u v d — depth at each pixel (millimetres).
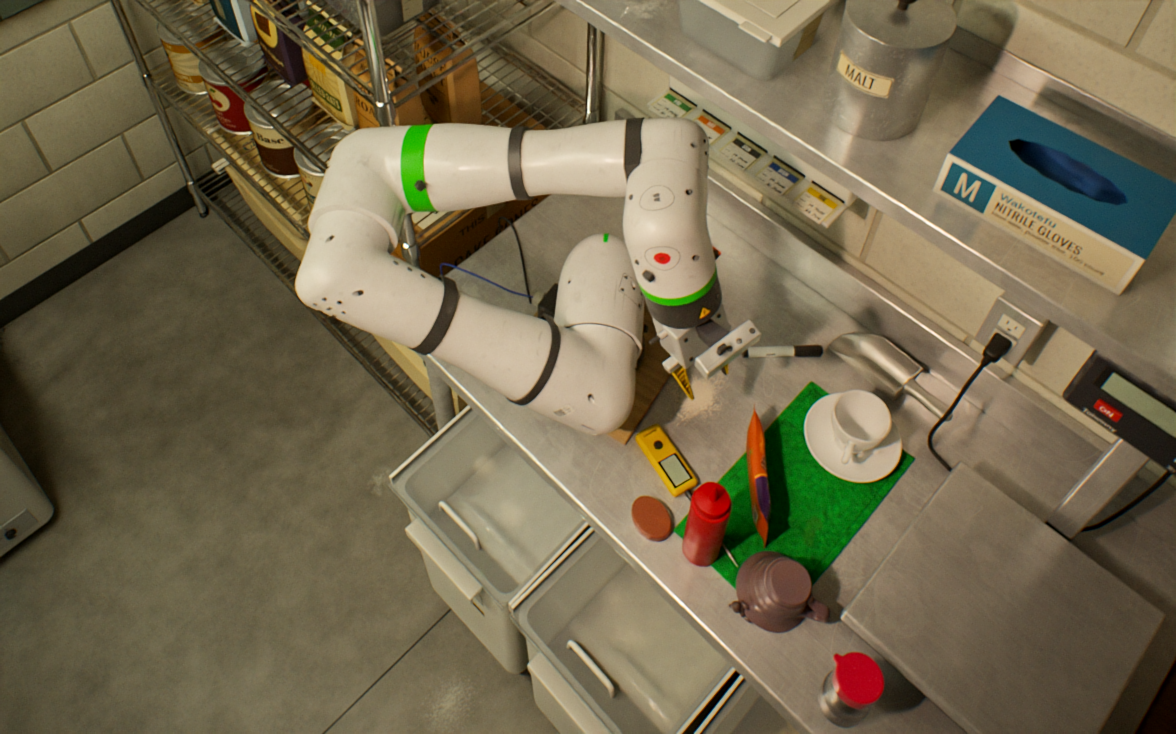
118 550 2397
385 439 2579
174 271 2948
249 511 2457
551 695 1677
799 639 1407
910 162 1188
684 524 1514
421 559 2372
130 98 2729
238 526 2432
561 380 1377
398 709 2157
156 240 3027
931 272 1586
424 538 1847
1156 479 1453
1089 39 1179
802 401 1650
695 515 1367
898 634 1337
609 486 1561
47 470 2536
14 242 2706
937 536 1424
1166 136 1164
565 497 1572
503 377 1366
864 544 1495
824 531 1505
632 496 1550
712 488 1370
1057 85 1234
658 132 1311
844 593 1448
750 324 1298
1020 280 1073
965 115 1239
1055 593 1369
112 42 2595
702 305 1281
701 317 1292
